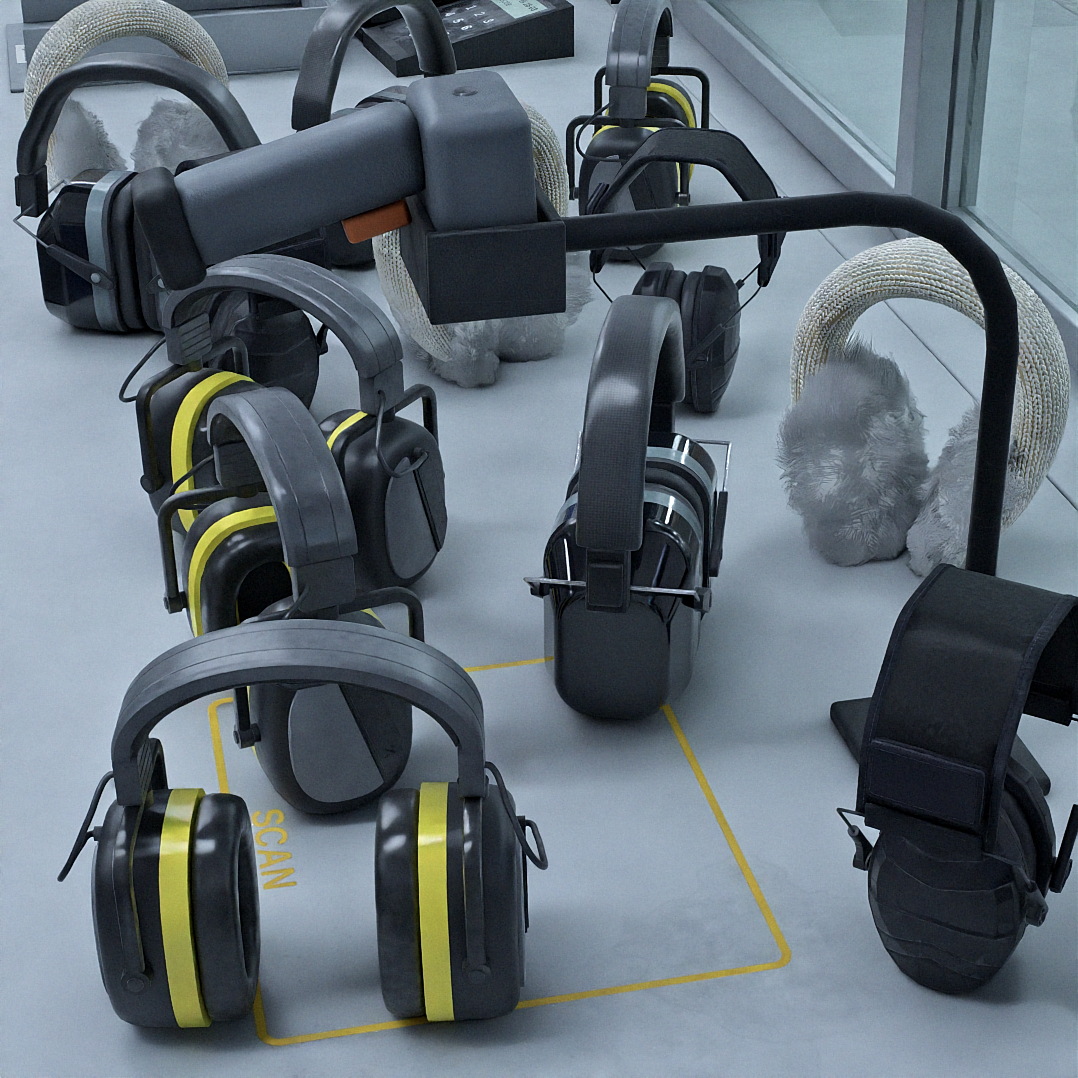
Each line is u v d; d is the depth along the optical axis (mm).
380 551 1290
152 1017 968
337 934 1052
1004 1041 981
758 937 1047
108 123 2154
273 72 2297
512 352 1640
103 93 2241
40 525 1421
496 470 1482
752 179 1472
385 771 1120
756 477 1468
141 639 1295
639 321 1160
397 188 942
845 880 1084
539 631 1297
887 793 921
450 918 939
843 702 1204
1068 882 1081
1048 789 1140
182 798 965
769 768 1170
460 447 1514
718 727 1205
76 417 1564
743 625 1300
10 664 1272
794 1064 969
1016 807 981
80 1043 987
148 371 1632
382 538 1287
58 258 1645
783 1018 996
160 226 923
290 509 1063
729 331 1509
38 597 1340
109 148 1856
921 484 1378
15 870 1100
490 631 1298
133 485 1470
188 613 1227
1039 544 1382
